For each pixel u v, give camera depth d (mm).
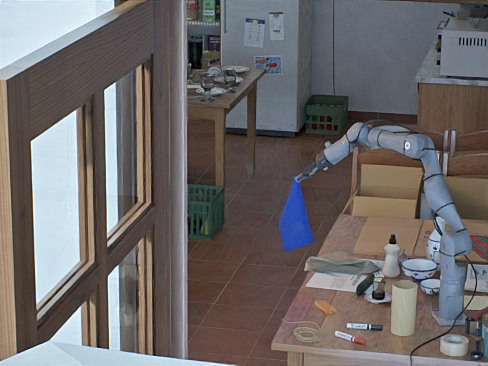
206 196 9058
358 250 6267
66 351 1657
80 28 2840
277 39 10921
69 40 2719
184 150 3640
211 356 7071
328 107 11199
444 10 11323
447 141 7663
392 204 6887
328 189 9826
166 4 3506
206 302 7769
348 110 11708
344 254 6222
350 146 5833
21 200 2493
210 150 10767
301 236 5969
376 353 5214
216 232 8879
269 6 10865
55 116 2634
